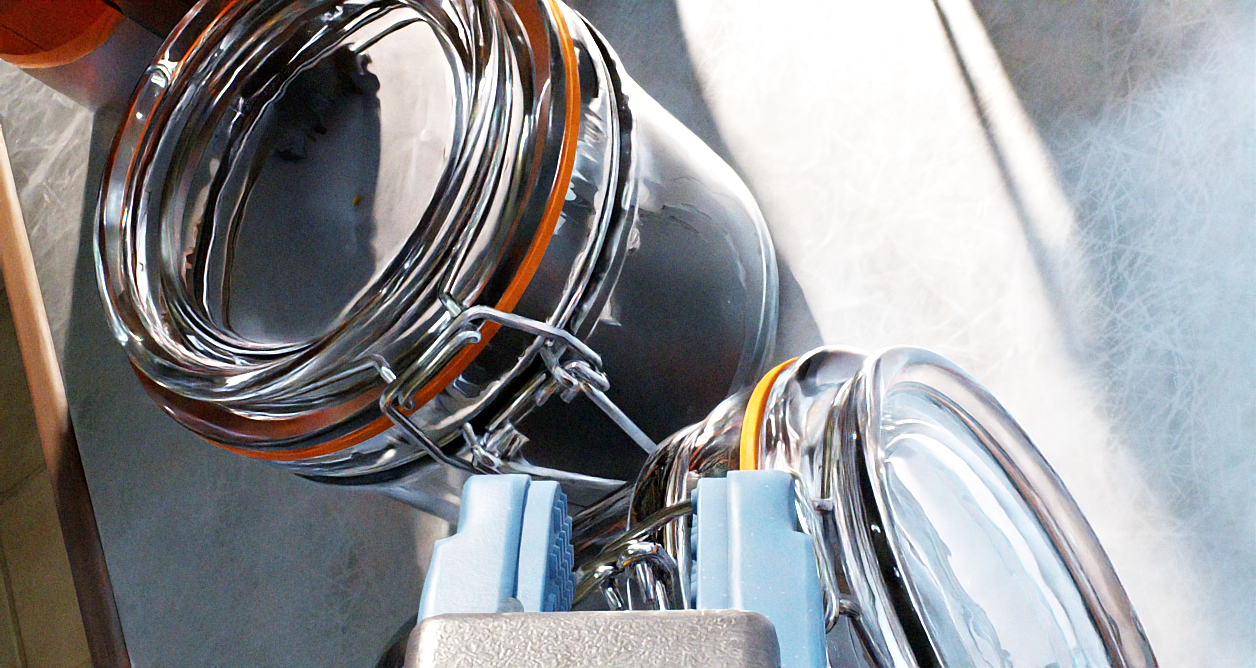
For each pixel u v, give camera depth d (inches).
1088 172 16.73
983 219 17.09
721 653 7.82
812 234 17.91
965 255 17.07
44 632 75.90
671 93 19.24
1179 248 16.11
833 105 18.25
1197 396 15.63
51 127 23.82
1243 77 16.30
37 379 22.57
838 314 17.51
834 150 18.09
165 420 21.28
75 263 22.81
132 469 21.29
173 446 21.09
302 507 19.92
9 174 24.07
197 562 20.39
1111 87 16.88
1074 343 16.30
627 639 7.90
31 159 23.81
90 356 22.19
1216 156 16.20
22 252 23.44
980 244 17.03
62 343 22.49
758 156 18.49
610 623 7.97
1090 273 16.43
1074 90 17.05
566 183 15.00
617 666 7.79
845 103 18.19
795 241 17.98
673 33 19.47
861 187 17.81
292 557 19.77
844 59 18.35
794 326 17.70
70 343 22.42
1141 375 15.92
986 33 17.67
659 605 12.42
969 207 17.20
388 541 19.23
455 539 10.28
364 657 18.92
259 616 19.74
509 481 10.64
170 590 20.45
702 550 10.15
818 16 18.66
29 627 76.39
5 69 24.63
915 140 17.69
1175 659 15.06
